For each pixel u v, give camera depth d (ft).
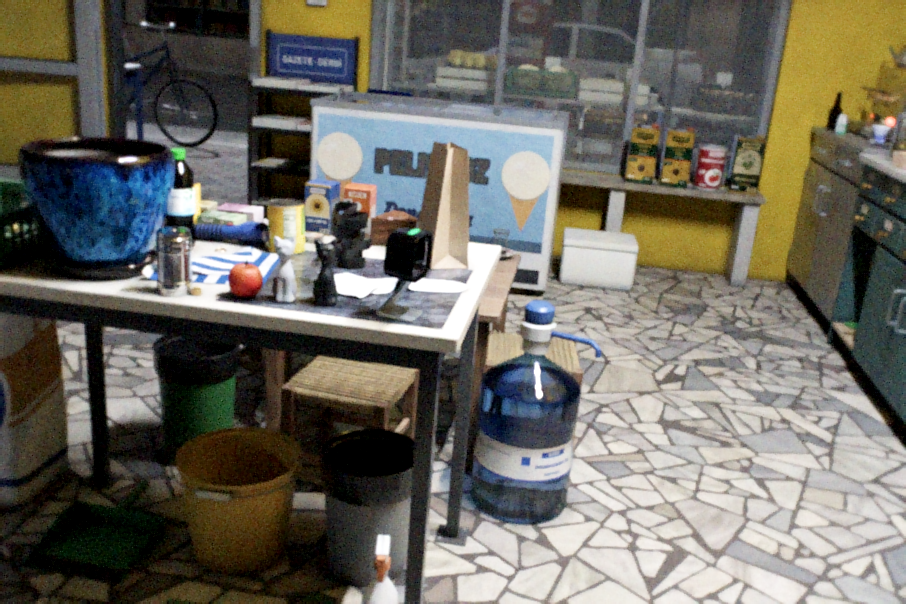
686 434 9.333
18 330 6.597
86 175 4.581
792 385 10.950
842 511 8.020
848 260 12.205
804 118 14.902
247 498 6.132
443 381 10.183
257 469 6.966
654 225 15.866
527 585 6.573
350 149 13.253
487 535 7.178
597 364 11.108
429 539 7.057
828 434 9.621
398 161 13.196
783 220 15.484
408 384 7.767
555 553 7.007
